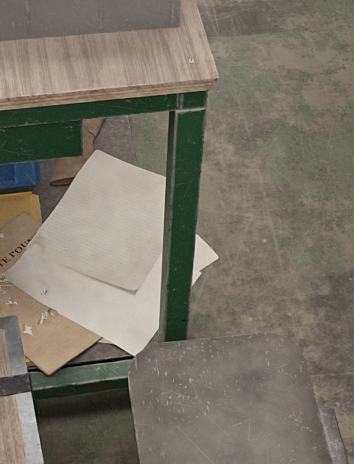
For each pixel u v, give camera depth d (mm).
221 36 2637
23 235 1989
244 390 1421
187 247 1589
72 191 2061
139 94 1331
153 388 1419
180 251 1593
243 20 2678
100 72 1332
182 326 1739
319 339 2093
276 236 2250
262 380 1432
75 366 2035
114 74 1331
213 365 1444
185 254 1601
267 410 1404
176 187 1486
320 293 2162
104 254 1975
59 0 1329
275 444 1373
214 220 2271
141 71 1336
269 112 2478
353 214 2295
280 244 2237
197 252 1993
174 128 1402
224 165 2370
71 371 1831
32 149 1447
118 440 1941
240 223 2268
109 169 2103
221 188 2328
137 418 1405
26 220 2012
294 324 2113
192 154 1442
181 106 1373
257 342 1474
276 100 2504
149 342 1866
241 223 2268
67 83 1318
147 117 2454
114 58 1349
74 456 1919
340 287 2173
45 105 1318
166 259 1612
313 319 2122
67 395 1837
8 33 1355
